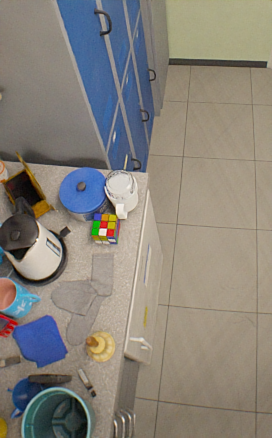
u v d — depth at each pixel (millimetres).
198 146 2441
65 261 1125
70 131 1245
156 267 1684
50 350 974
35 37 930
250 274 1904
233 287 1872
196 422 1501
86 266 1131
